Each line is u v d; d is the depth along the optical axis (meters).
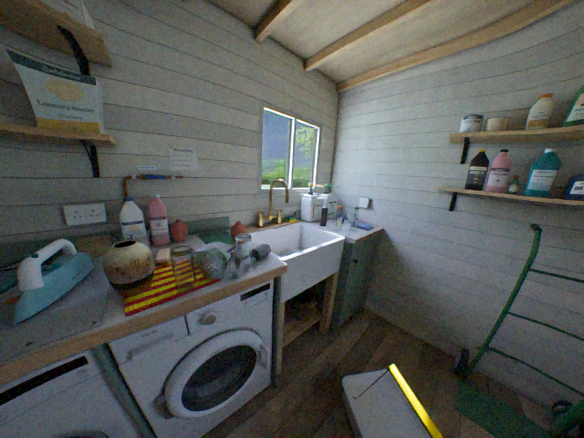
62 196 0.582
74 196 0.611
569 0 0.653
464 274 1.095
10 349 0.260
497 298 0.965
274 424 0.790
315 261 0.987
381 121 1.373
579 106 0.611
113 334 0.347
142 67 0.658
